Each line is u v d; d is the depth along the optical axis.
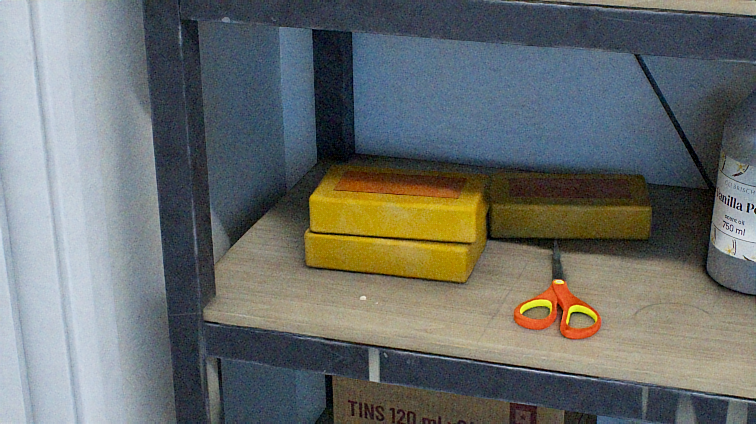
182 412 1.400
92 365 1.333
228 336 1.350
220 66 1.561
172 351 1.376
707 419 1.226
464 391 1.291
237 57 1.601
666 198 1.570
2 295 1.293
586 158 1.645
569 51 1.604
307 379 1.881
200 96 1.296
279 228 1.517
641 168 1.629
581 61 1.604
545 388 1.264
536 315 1.328
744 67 1.549
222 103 1.577
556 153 1.654
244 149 1.647
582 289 1.374
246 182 1.663
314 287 1.389
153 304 1.470
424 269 1.391
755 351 1.258
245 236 1.500
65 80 1.231
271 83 1.702
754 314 1.321
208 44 1.527
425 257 1.386
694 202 1.558
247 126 1.648
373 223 1.390
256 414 1.771
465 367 1.282
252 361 1.352
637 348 1.268
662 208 1.545
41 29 1.198
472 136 1.679
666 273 1.402
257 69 1.658
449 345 1.282
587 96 1.617
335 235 1.407
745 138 1.302
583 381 1.250
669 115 1.574
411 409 1.601
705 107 1.579
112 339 1.360
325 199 1.393
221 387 1.413
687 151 1.605
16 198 1.263
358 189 1.406
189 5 1.233
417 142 1.704
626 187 1.498
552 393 1.264
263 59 1.671
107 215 1.358
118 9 1.335
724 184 1.336
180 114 1.275
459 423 1.586
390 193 1.396
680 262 1.424
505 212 1.468
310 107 1.731
